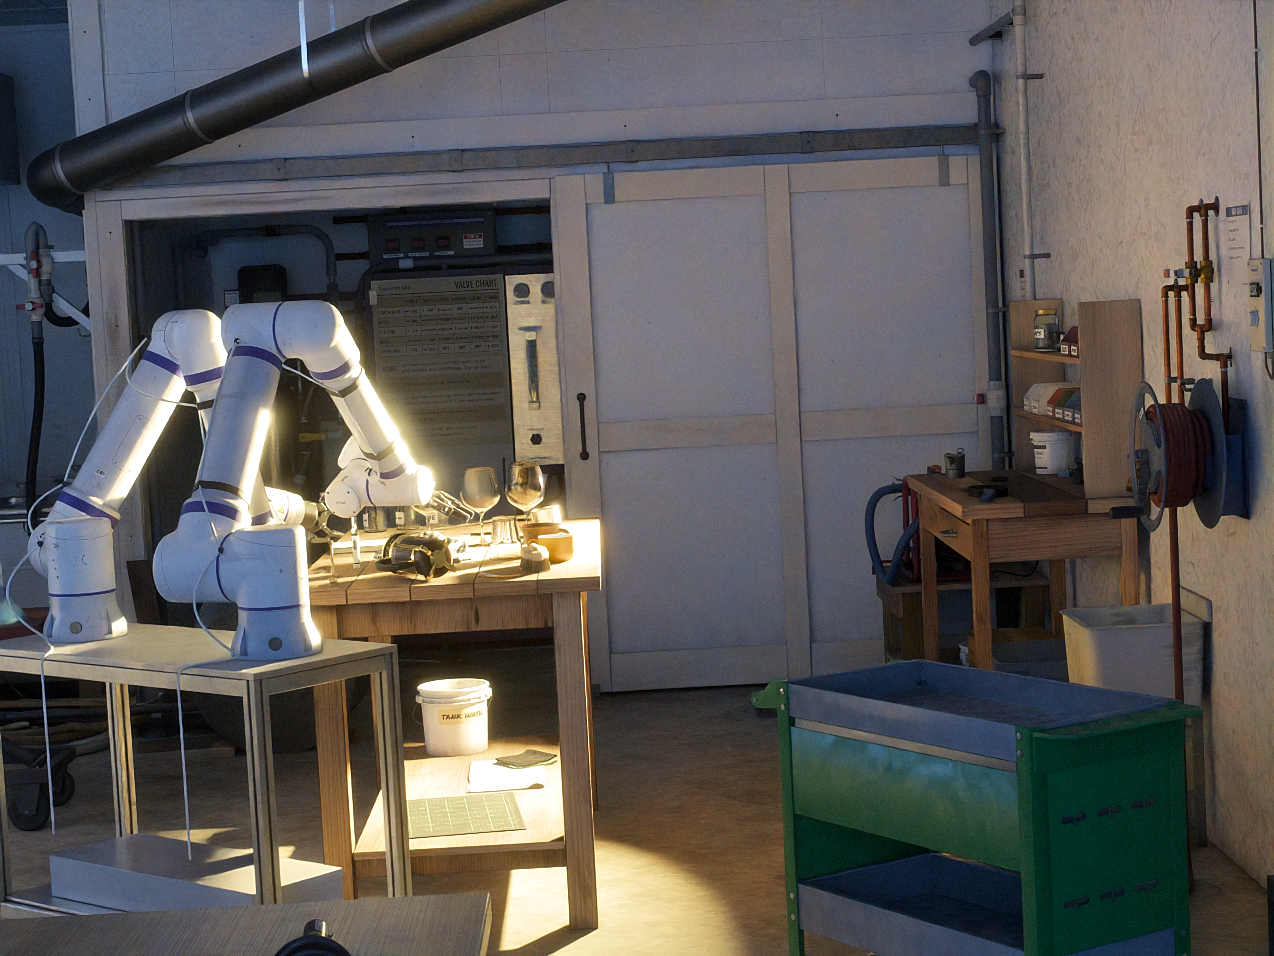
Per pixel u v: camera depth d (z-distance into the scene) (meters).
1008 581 8.315
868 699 4.237
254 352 5.511
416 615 5.688
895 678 4.610
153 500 9.190
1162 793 4.056
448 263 10.274
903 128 9.001
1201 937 5.391
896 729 4.177
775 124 8.970
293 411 10.654
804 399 9.009
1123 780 4.005
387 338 10.224
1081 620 6.489
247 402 5.459
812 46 8.971
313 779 7.737
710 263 8.963
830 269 8.974
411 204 8.979
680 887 6.088
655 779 7.454
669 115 8.959
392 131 8.942
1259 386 5.589
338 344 5.538
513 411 10.293
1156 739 4.027
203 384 5.825
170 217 8.968
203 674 5.140
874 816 4.251
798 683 4.483
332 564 5.688
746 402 9.006
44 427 11.131
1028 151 8.039
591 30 8.949
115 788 6.018
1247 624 5.806
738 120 8.966
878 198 8.958
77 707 9.430
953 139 8.921
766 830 6.676
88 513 5.839
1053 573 7.905
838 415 8.995
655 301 8.969
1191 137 6.094
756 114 8.966
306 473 10.715
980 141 8.815
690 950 5.502
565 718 5.690
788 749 4.449
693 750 7.892
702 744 7.987
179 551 5.292
